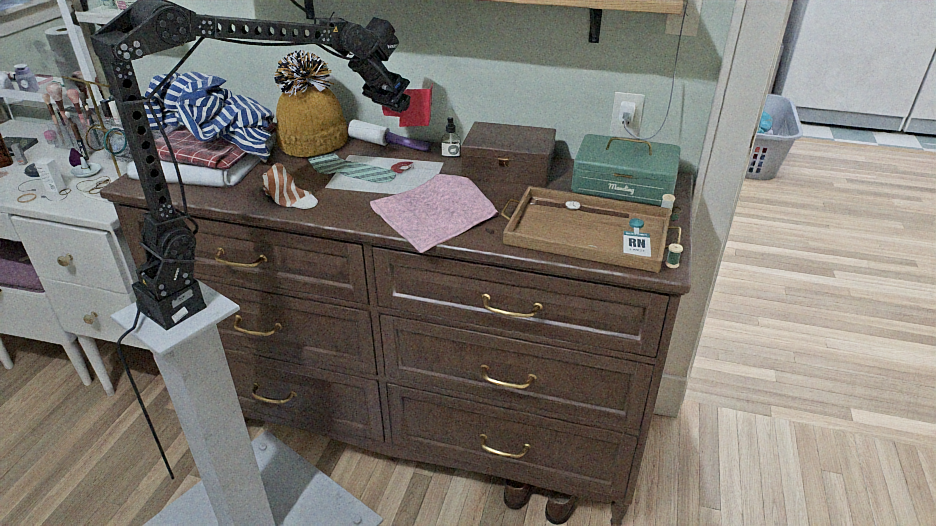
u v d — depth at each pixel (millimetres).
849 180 3383
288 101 1629
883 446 2005
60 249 1758
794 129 3321
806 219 3074
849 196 3249
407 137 1728
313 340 1675
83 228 1698
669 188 1461
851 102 3776
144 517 1812
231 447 1509
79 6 1823
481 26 1593
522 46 1593
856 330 2438
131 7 1066
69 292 1856
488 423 1670
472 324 1492
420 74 1708
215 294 1351
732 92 1502
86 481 1908
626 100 1591
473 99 1706
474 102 1710
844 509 1828
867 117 3812
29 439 2033
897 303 2567
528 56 1603
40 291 1963
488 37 1604
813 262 2792
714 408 2130
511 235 1349
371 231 1411
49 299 1902
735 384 2216
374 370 1672
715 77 1510
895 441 2021
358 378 1707
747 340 2394
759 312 2524
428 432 1754
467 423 1689
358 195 1538
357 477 1918
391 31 1424
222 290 1661
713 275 1782
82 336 2013
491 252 1346
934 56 3545
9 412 2122
